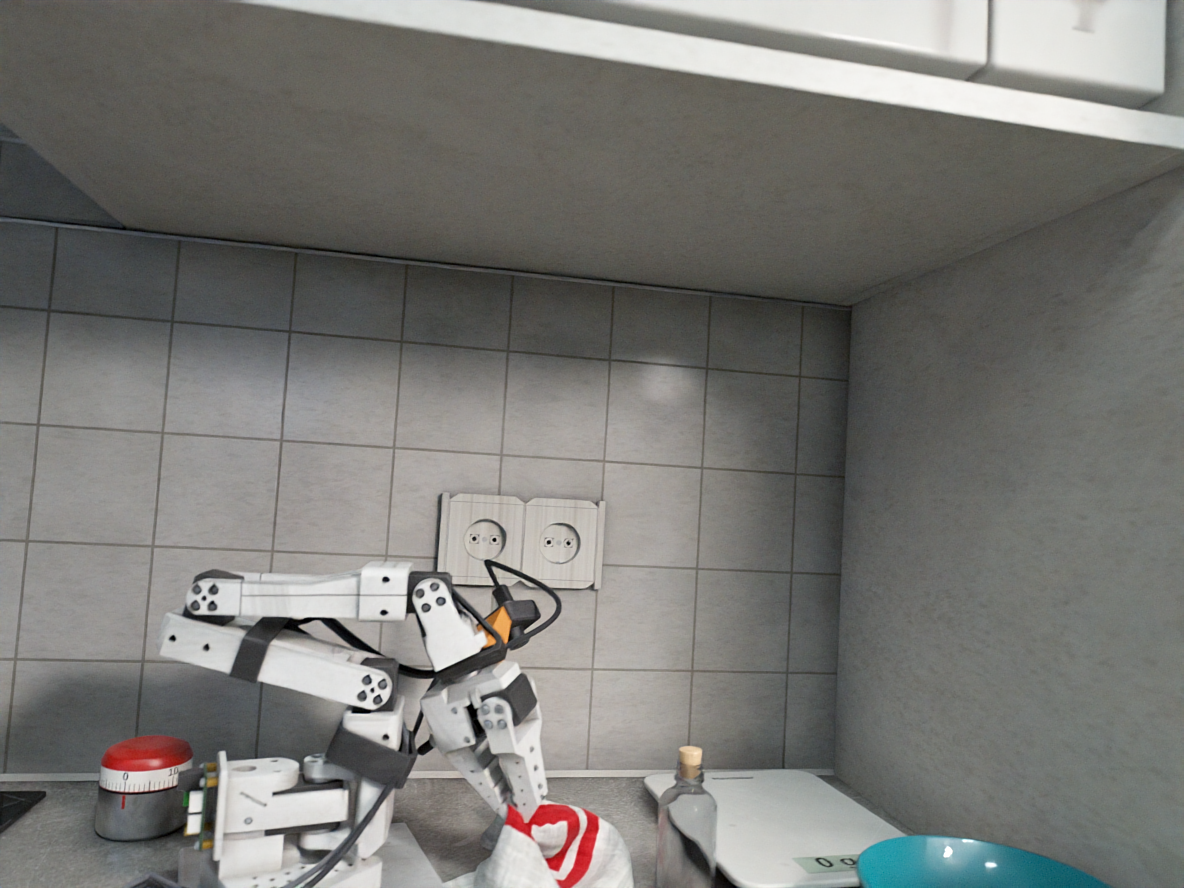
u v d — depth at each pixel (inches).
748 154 20.20
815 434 34.09
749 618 33.18
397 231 28.02
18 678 28.17
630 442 32.59
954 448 27.27
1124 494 20.51
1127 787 19.85
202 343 29.78
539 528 31.39
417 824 26.27
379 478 30.72
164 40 16.40
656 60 16.32
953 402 27.49
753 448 33.55
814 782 30.25
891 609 30.26
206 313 29.85
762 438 33.64
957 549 26.76
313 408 30.40
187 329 29.71
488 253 30.03
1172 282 19.57
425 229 27.63
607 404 32.49
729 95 17.32
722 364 33.47
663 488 32.76
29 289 28.79
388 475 30.79
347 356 30.71
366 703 20.54
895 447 30.73
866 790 31.09
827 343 34.38
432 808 27.63
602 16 16.95
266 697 29.63
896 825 28.47
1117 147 18.69
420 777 30.36
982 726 25.03
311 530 30.18
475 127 19.56
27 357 28.68
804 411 34.04
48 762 28.22
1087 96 19.03
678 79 16.78
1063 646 22.11
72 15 15.68
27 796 26.12
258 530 29.84
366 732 20.47
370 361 30.86
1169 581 19.11
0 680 28.06
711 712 32.70
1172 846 18.59
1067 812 21.60
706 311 33.44
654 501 32.66
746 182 21.98
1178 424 19.16
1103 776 20.56
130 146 21.93
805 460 33.95
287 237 29.47
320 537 30.23
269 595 20.34
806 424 34.03
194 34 16.11
